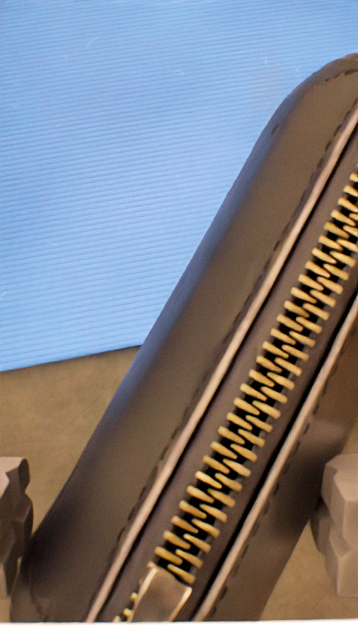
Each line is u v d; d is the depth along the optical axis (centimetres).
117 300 18.5
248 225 9.2
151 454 8.1
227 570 7.5
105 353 18.3
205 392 8.0
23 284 18.6
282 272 8.4
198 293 9.2
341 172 8.5
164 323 9.9
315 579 16.6
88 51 21.2
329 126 9.1
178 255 19.0
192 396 8.1
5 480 8.2
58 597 7.9
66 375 18.1
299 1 22.1
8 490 8.1
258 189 9.5
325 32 21.7
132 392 9.2
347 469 8.5
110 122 20.4
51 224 19.2
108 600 7.6
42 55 21.1
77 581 7.9
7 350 18.0
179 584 7.1
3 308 18.4
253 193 9.5
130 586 7.3
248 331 8.4
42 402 17.9
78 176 19.7
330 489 8.7
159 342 9.5
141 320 18.4
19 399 17.9
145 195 19.6
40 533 8.9
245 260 8.8
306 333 17.6
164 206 19.5
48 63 21.0
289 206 8.7
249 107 20.7
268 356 17.6
